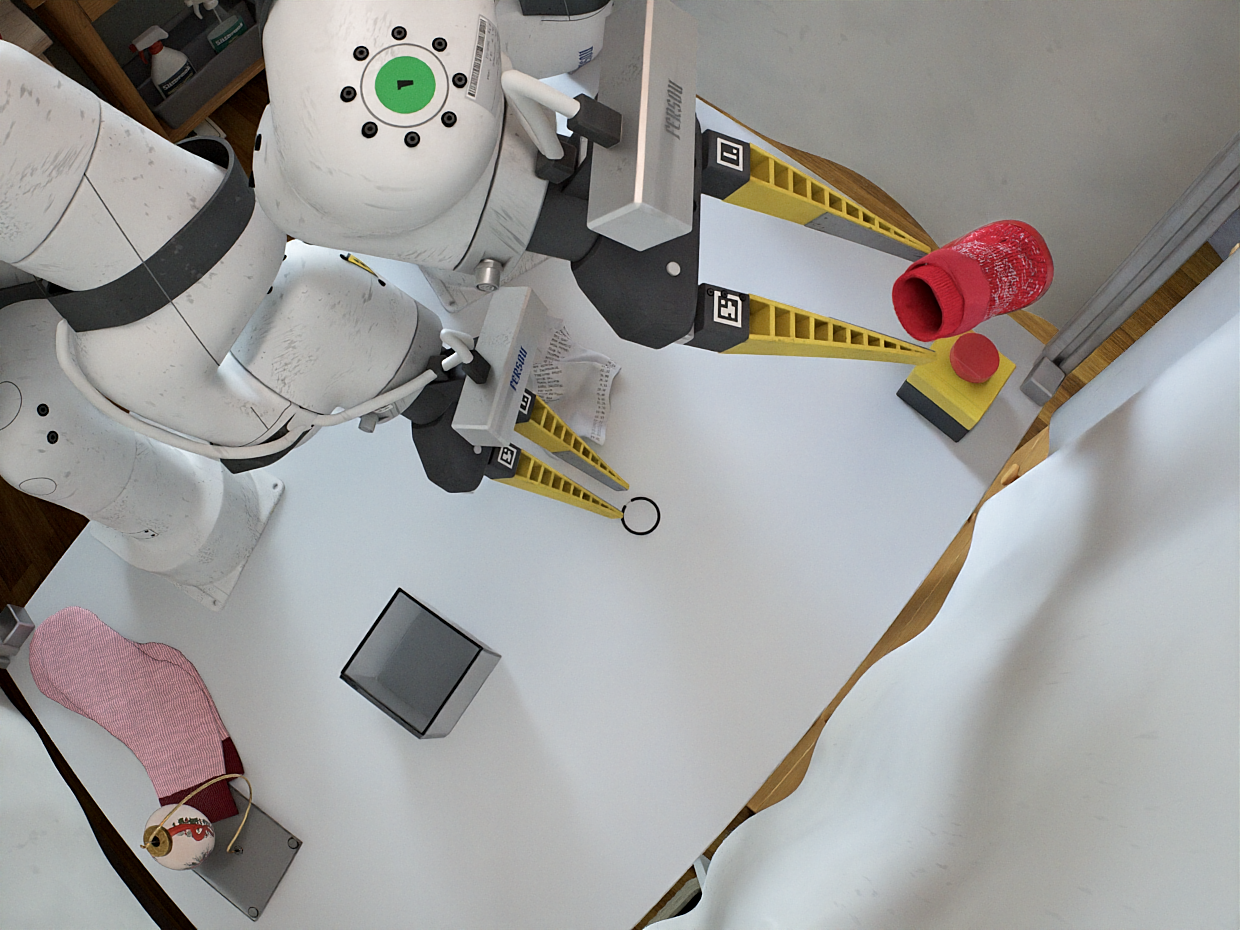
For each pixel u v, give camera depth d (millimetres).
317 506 673
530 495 673
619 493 672
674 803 598
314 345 413
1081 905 170
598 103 245
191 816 469
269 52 211
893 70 622
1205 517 268
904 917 246
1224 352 324
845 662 628
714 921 471
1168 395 375
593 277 327
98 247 275
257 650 636
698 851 587
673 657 632
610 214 249
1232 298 403
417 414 490
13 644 622
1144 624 238
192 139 337
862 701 552
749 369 703
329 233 268
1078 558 400
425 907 574
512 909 574
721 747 611
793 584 648
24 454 404
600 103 245
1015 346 707
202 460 607
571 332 716
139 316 314
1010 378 698
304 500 675
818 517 664
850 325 375
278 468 684
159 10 1634
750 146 360
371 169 220
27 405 406
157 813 458
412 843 590
